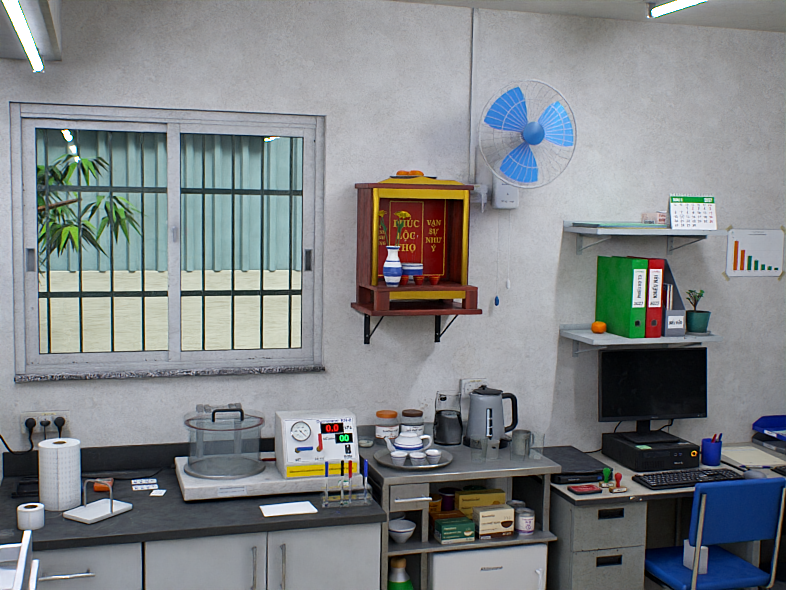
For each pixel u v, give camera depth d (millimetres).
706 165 4292
